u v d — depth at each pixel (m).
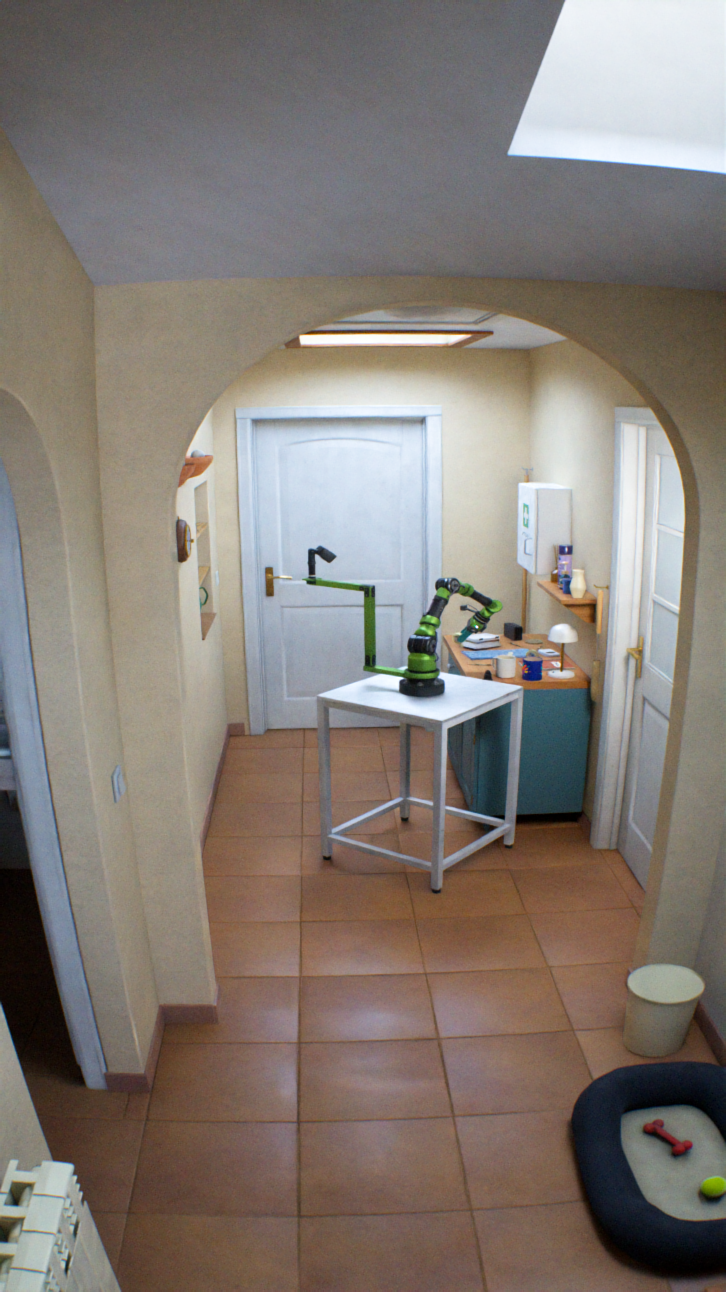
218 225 1.929
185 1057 2.780
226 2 1.093
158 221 1.889
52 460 1.948
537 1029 2.897
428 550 5.424
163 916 2.833
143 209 1.823
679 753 2.705
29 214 1.650
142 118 1.437
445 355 5.074
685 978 2.781
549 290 2.277
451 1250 1.963
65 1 1.052
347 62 1.280
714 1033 2.707
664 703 3.559
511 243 2.045
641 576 3.768
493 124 1.487
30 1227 1.139
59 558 2.095
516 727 4.025
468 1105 2.537
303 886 3.911
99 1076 2.583
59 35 1.143
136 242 1.995
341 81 1.341
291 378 5.098
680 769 2.717
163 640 2.554
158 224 1.905
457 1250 1.962
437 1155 2.327
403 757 4.425
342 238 2.023
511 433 5.224
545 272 2.220
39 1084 2.609
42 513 2.041
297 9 1.121
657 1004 2.627
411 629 5.664
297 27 1.171
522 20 1.142
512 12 1.121
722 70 1.534
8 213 1.525
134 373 2.324
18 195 1.567
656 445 3.487
